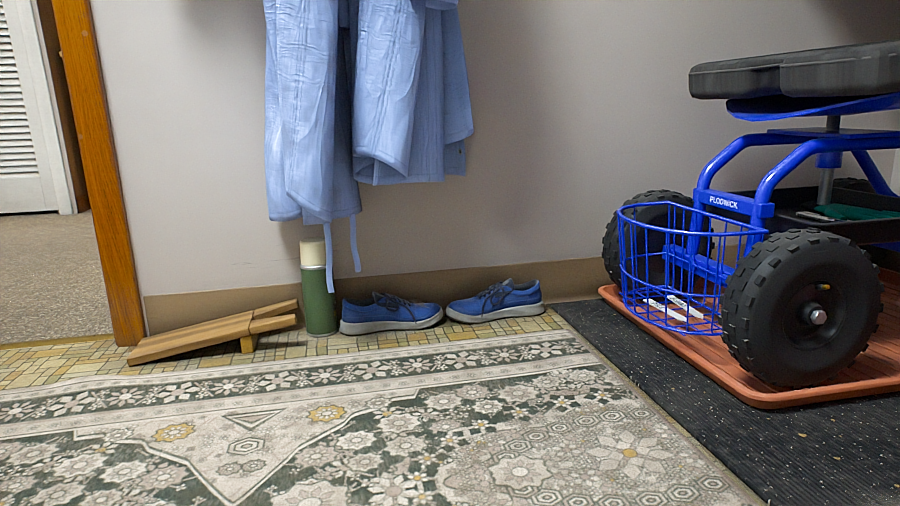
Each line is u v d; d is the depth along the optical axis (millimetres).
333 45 1002
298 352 1177
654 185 1405
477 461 796
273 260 1265
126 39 1113
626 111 1348
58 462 823
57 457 835
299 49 988
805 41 1398
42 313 1451
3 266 1915
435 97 1156
